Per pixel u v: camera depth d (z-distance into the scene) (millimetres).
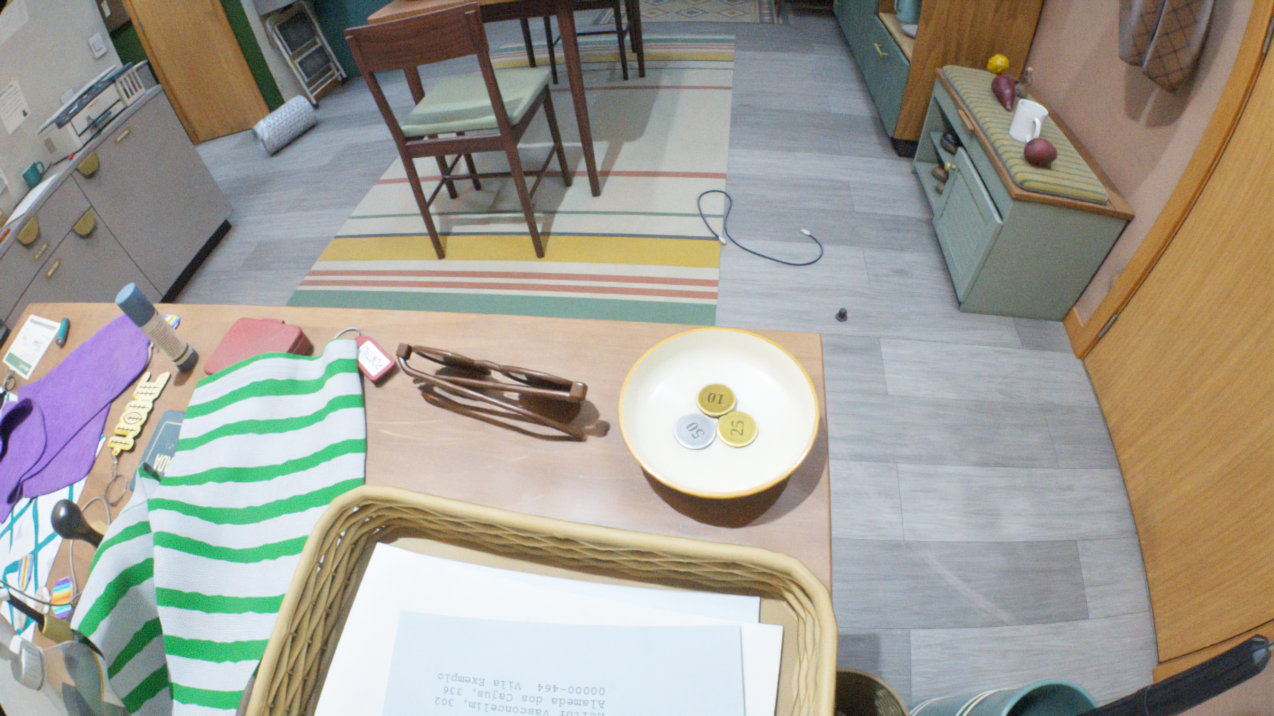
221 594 243
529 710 211
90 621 159
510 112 1322
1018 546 981
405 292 1583
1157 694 340
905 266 1523
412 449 320
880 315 1407
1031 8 1306
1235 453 664
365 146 2287
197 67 2337
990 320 1373
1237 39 538
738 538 274
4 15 588
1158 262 935
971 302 1360
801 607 233
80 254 1185
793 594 237
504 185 1913
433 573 260
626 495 294
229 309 423
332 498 296
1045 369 1256
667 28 2950
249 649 227
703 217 1693
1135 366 1022
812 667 205
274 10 2286
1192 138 765
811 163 1890
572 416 329
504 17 1324
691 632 232
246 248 1865
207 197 1771
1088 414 1158
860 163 1882
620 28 2234
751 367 328
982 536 1007
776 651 228
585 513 289
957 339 1339
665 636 232
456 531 272
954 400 1223
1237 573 593
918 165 1769
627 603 248
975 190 1257
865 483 1111
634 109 2230
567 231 1705
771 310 1440
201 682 209
